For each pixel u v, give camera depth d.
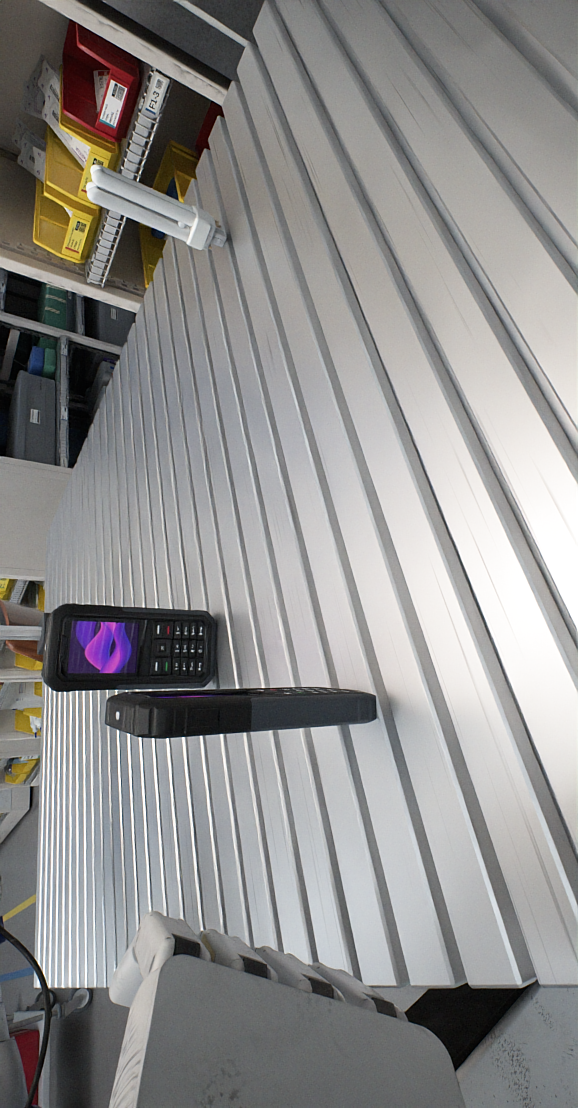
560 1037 0.436
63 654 0.410
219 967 0.141
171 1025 0.123
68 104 0.971
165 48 0.908
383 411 0.333
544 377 0.260
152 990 0.136
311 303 0.434
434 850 0.262
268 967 0.160
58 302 2.963
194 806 0.474
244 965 0.157
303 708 0.271
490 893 0.236
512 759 0.235
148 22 0.857
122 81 0.930
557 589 0.229
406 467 0.311
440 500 0.287
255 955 0.172
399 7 0.372
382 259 0.353
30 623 1.340
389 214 0.353
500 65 0.290
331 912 0.316
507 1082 0.398
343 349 0.376
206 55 0.904
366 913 0.294
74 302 3.013
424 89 0.339
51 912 0.815
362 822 0.306
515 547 0.248
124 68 0.939
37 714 3.180
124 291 1.230
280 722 0.263
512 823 0.232
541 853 0.220
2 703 2.875
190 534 0.556
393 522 0.314
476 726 0.252
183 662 0.458
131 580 0.698
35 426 2.449
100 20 0.845
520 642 0.239
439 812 0.263
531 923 0.219
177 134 1.385
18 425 2.398
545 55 0.282
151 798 0.554
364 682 0.317
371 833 0.306
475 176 0.295
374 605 0.319
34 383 2.587
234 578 0.466
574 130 0.249
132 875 0.570
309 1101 0.121
